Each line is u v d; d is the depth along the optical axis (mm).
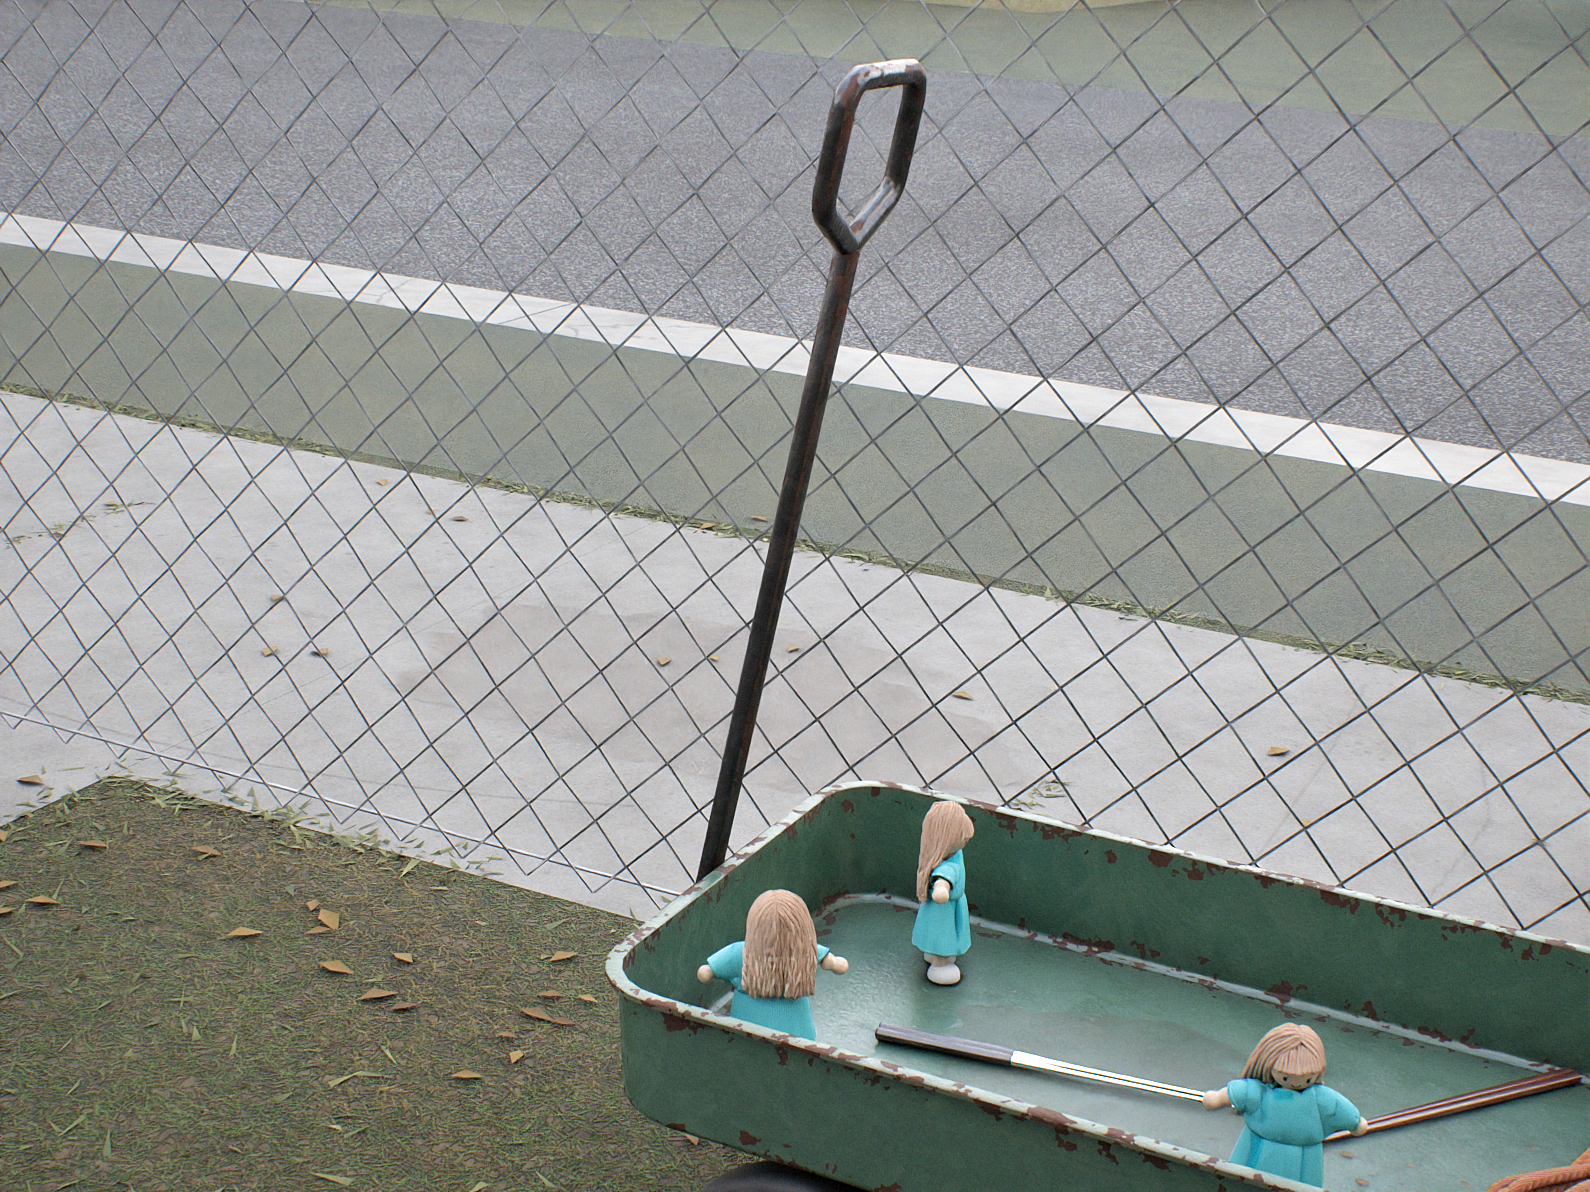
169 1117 1830
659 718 2715
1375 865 2440
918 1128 1390
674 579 3222
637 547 3354
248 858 2287
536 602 3090
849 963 1706
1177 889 1711
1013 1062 1569
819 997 1653
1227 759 2703
